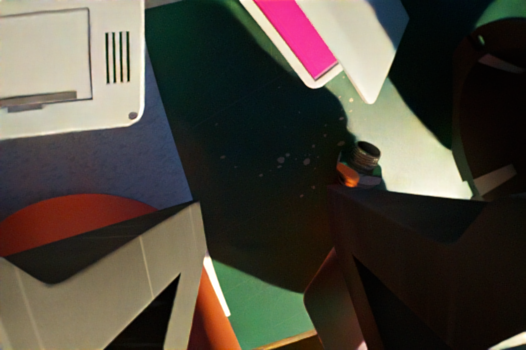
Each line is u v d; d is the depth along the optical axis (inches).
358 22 8.95
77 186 11.01
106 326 2.23
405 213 2.48
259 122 11.50
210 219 12.75
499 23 9.75
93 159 10.75
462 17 11.34
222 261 13.74
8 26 7.70
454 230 2.00
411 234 2.13
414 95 12.32
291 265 14.65
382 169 13.48
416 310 2.15
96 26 8.20
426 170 14.02
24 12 7.65
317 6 8.17
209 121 11.11
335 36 8.58
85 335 2.02
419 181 14.20
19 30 7.80
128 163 11.07
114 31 8.35
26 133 8.82
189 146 11.33
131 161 11.06
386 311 2.93
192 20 9.66
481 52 10.77
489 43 10.37
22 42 7.93
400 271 2.33
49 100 8.64
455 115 12.87
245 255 13.86
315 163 12.67
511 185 12.92
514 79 11.41
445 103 12.77
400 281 2.34
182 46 9.92
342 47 8.75
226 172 12.05
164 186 11.71
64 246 2.59
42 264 2.21
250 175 12.30
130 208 11.04
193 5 9.48
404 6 10.76
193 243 3.73
